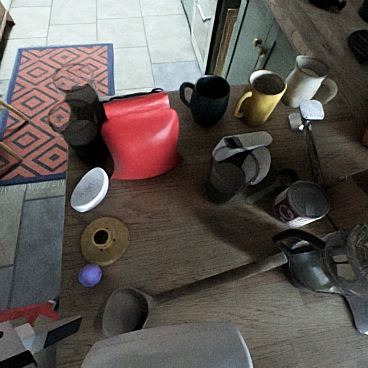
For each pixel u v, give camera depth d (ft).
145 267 1.180
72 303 1.092
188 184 1.411
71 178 1.396
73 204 1.208
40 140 5.061
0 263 3.892
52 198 4.471
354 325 1.100
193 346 0.238
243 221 1.317
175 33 7.147
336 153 1.569
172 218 1.307
